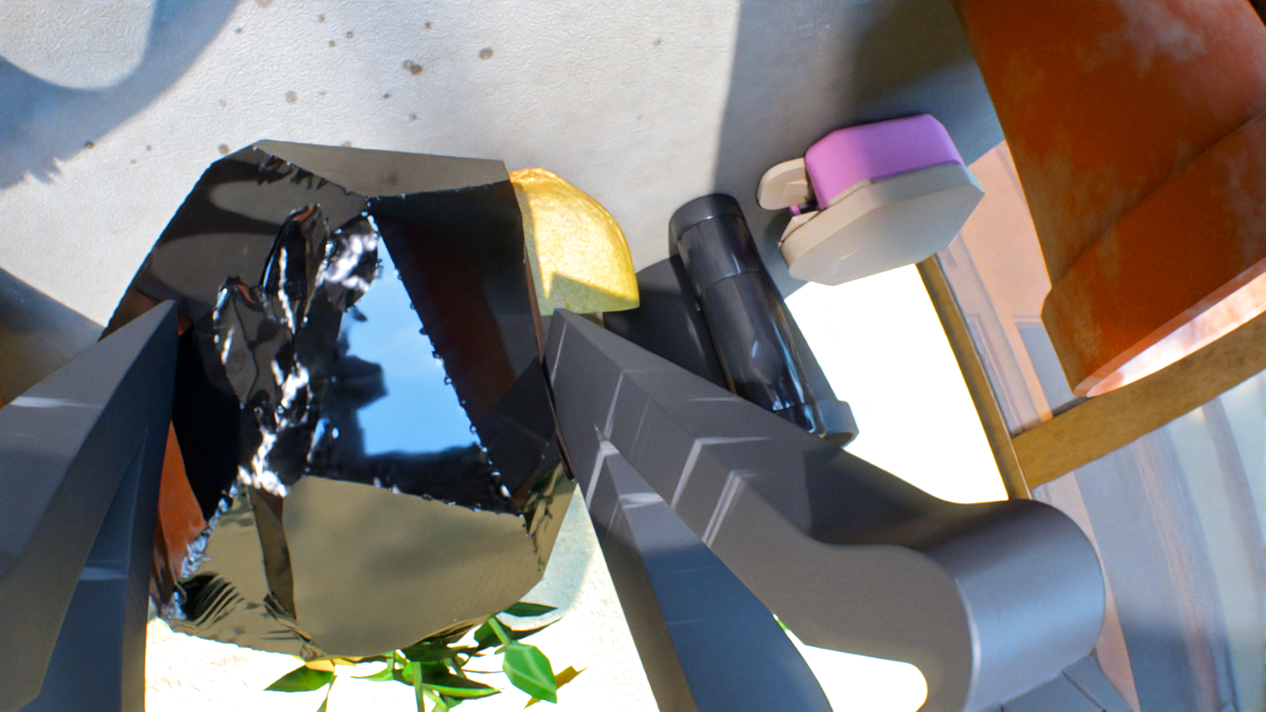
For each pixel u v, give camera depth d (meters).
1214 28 0.098
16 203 0.133
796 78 0.200
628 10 0.159
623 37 0.167
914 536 0.057
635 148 0.210
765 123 0.217
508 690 0.307
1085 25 0.121
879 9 0.179
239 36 0.126
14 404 0.054
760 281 0.235
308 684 0.181
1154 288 0.108
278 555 0.081
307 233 0.079
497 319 0.088
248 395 0.078
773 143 0.228
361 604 0.090
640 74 0.181
